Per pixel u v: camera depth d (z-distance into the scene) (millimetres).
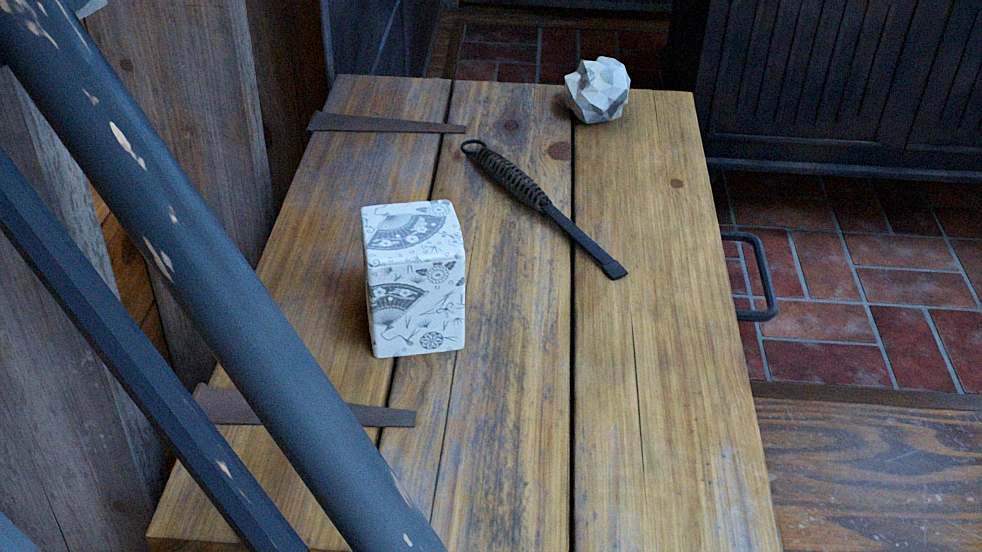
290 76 1417
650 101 1148
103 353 309
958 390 1512
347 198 977
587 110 1080
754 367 1539
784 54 1481
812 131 1560
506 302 855
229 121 995
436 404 757
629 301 859
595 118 1090
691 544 660
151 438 781
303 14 1355
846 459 1400
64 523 813
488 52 2398
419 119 1104
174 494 684
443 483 696
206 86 972
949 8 1419
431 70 2326
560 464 712
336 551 652
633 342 817
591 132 1089
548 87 1170
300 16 1358
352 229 935
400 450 720
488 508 680
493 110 1123
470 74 2302
